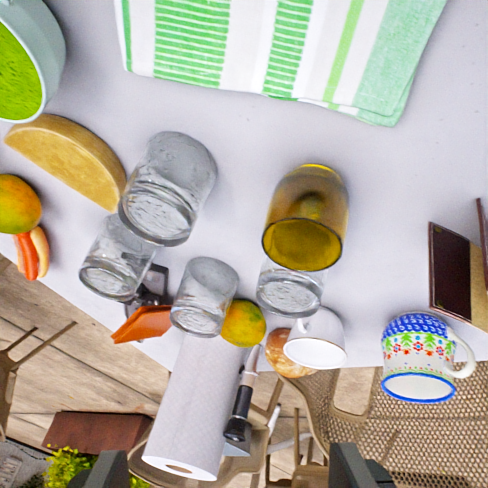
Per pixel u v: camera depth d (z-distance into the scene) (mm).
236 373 738
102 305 782
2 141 445
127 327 622
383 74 317
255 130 400
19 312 2861
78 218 578
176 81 350
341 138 386
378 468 121
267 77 338
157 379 3340
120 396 3979
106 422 4482
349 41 307
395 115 334
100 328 2764
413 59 299
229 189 469
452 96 332
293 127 388
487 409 1086
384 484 114
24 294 2604
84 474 119
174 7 310
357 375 2461
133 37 328
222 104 385
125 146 453
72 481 116
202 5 308
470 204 412
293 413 3256
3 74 330
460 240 441
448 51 307
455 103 336
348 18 295
